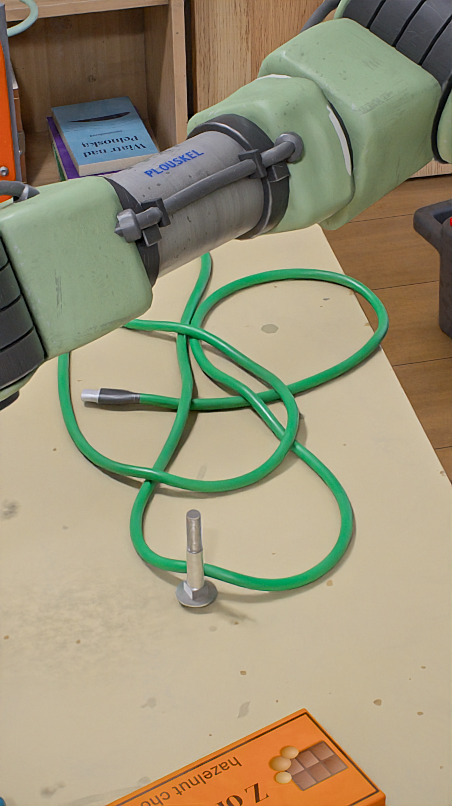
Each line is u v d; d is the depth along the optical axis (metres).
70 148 2.789
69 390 1.251
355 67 0.821
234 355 1.266
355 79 0.816
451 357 2.545
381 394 1.242
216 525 1.136
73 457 1.193
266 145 0.790
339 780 0.956
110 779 0.973
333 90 0.810
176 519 1.142
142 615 1.073
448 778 0.970
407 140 0.836
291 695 1.020
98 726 1.004
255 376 1.261
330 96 0.811
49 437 1.210
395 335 2.590
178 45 2.626
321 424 1.217
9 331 0.693
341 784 0.954
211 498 1.157
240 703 1.016
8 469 1.184
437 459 1.186
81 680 1.032
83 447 1.190
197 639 1.056
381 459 1.186
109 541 1.126
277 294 1.342
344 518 1.129
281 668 1.037
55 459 1.191
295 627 1.063
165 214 0.744
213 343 1.276
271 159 0.779
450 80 0.833
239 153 0.786
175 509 1.149
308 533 1.129
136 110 2.923
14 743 0.994
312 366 1.269
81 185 0.726
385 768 0.976
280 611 1.074
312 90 0.803
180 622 1.068
